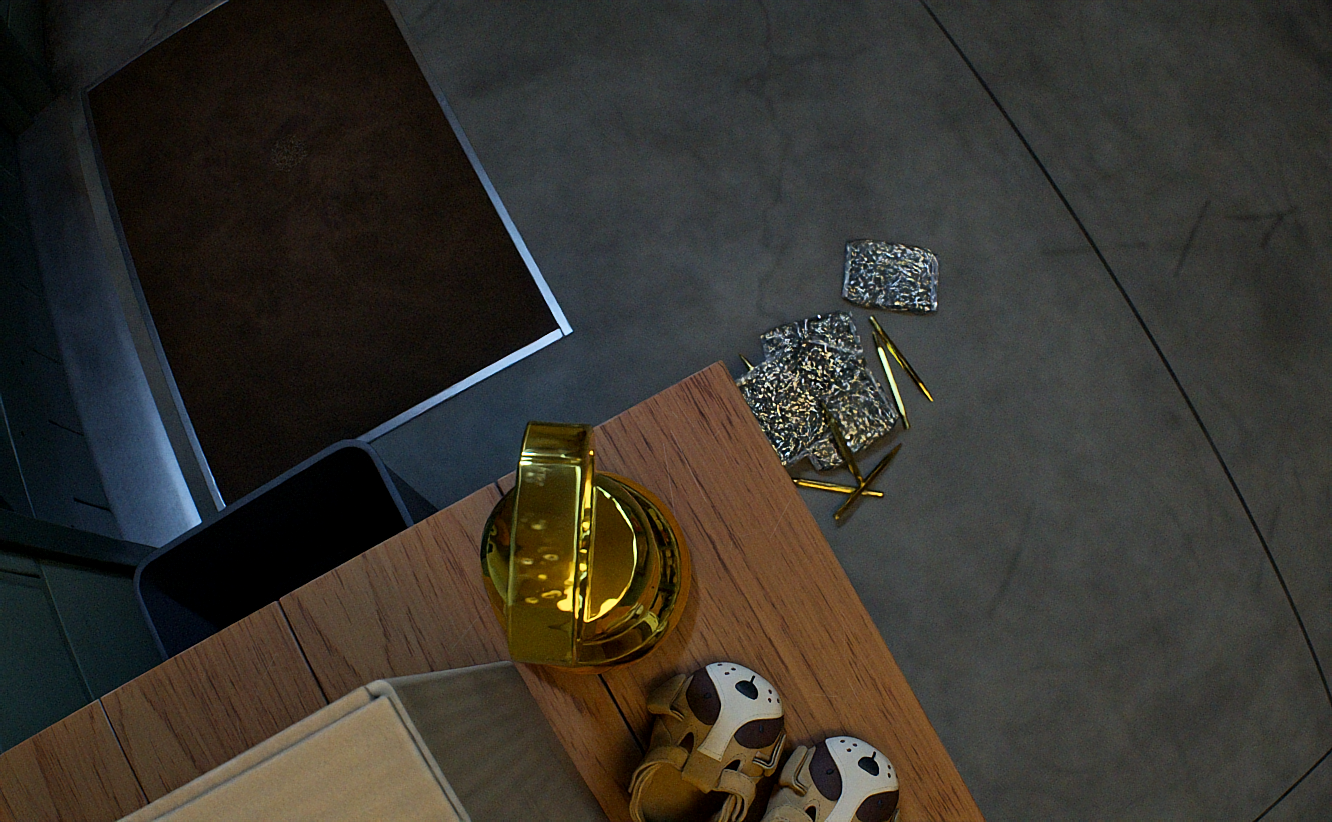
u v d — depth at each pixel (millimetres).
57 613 868
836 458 1334
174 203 1423
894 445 1368
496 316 1391
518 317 1392
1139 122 1478
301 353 1377
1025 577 1333
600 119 1460
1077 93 1485
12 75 1322
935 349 1396
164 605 1021
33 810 441
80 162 1444
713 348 1391
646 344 1391
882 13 1506
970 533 1345
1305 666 1306
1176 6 1530
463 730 299
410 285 1399
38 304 1350
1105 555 1340
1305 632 1317
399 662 467
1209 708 1295
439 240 1413
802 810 419
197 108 1457
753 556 480
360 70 1470
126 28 1498
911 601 1325
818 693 468
